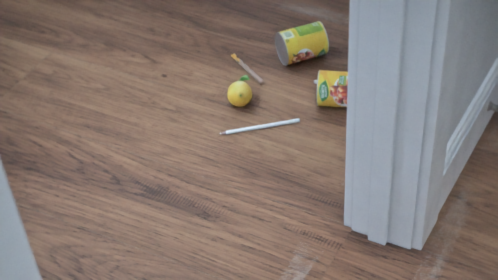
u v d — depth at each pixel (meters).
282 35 2.078
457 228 1.763
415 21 1.380
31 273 0.587
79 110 2.044
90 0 2.340
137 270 1.720
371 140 1.587
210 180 1.877
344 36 2.197
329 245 1.745
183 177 1.886
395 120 1.524
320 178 1.870
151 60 2.160
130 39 2.220
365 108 1.543
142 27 2.252
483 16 1.663
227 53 2.168
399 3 1.358
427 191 1.615
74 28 2.259
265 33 2.217
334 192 1.841
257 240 1.760
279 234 1.769
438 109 1.486
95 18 2.285
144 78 2.114
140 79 2.112
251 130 1.978
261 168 1.896
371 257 1.721
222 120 2.004
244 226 1.787
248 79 2.002
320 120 1.992
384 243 1.736
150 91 2.081
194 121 2.005
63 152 1.951
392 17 1.380
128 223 1.803
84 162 1.928
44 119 2.027
